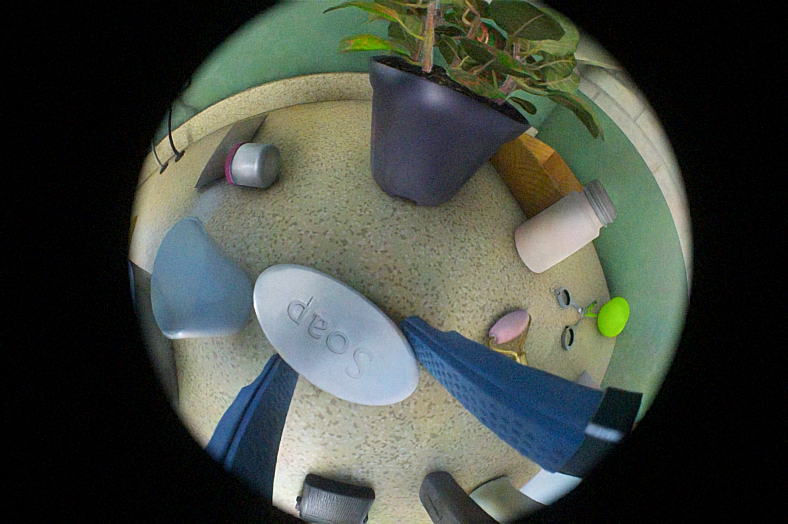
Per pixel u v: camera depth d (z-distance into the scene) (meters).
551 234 0.124
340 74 0.159
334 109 0.186
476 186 0.188
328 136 0.159
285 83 0.131
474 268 0.142
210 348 0.057
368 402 0.061
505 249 0.162
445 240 0.144
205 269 0.074
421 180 0.118
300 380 0.076
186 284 0.061
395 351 0.074
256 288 0.063
